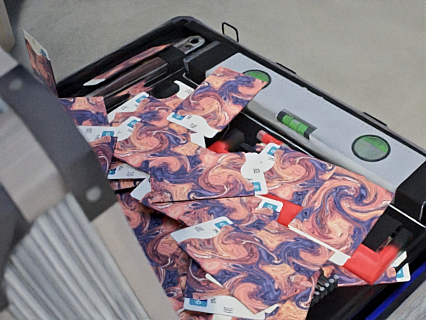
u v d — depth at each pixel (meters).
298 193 0.559
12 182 0.164
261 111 0.644
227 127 0.651
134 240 0.208
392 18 1.001
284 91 0.653
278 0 1.052
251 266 0.461
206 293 0.431
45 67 0.621
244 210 0.529
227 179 0.557
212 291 0.434
